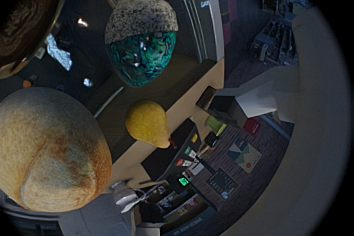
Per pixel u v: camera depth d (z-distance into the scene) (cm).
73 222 65.5
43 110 5.2
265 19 238.5
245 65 263.5
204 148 93.8
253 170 150.8
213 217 136.5
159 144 14.3
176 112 29.1
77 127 8.2
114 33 8.5
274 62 213.4
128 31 8.3
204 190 173.7
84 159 8.3
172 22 9.8
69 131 7.1
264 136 167.8
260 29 254.9
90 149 9.2
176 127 34.2
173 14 9.3
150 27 8.7
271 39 199.7
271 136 159.6
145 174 43.7
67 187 6.3
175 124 32.7
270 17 275.6
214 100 5.3
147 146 30.2
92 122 11.8
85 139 8.8
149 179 52.5
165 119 16.5
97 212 119.5
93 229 80.8
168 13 8.7
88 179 8.8
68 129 7.1
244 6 123.6
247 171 155.4
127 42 9.3
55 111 6.4
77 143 7.7
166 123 16.3
